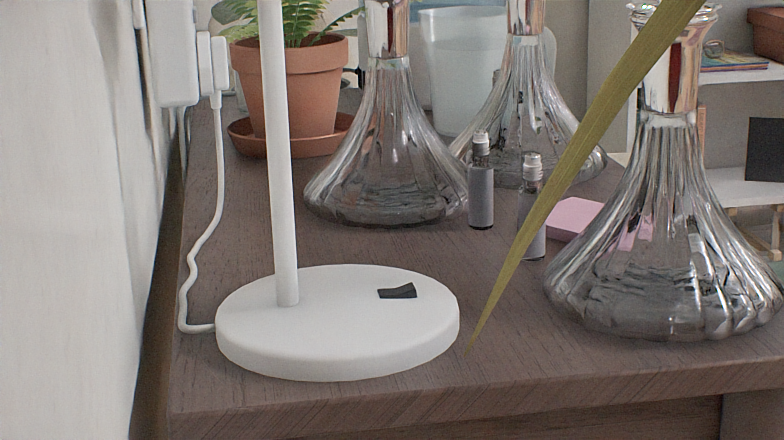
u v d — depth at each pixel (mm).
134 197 758
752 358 651
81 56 538
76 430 437
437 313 685
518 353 666
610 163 1074
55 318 409
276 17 640
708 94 2590
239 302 711
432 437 677
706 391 651
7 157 344
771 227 2694
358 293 708
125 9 798
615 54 2352
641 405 694
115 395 570
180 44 870
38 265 383
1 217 329
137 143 814
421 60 1284
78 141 505
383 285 726
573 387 636
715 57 2412
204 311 744
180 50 871
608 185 1002
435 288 726
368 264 822
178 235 1258
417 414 626
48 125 426
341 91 1456
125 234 680
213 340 697
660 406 696
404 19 903
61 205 443
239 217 942
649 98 687
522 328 701
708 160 2642
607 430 695
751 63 2357
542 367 647
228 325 678
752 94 2608
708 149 2633
